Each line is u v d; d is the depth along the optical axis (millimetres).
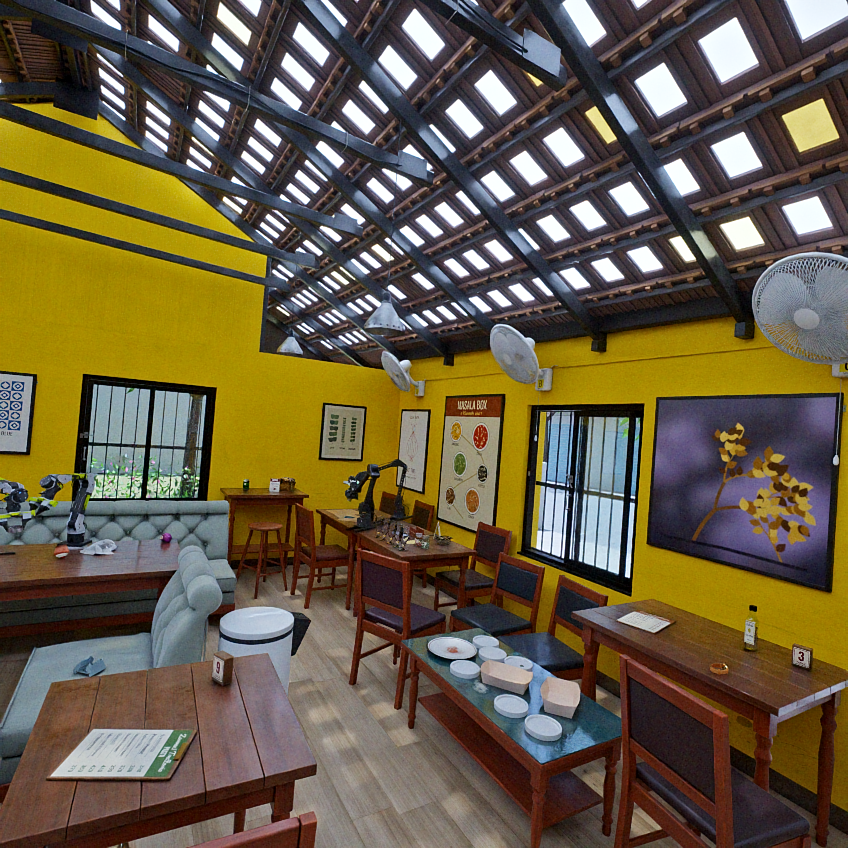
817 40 1664
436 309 4794
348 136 2512
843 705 2286
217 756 1342
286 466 5702
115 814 1127
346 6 2451
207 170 4725
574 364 3850
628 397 3416
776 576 2539
